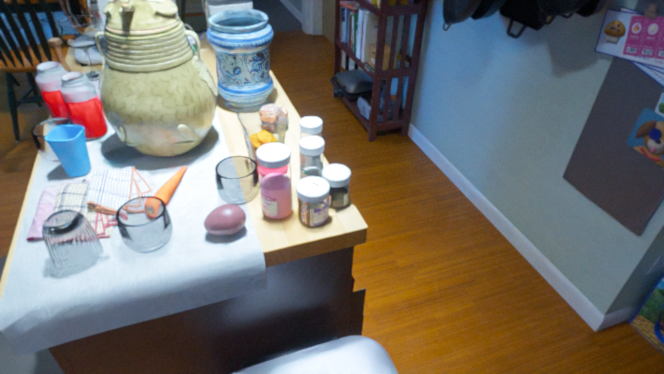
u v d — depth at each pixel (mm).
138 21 839
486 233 2192
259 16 1154
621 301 1693
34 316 693
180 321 869
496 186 2184
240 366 1031
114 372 890
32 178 957
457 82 2323
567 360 1652
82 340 808
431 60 2516
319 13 4334
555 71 1710
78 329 732
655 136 1370
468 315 1801
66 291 714
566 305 1853
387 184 2494
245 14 1170
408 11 2404
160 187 898
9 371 1546
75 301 710
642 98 1396
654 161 1398
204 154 1045
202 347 941
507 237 2159
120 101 889
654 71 1338
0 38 2423
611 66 1474
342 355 941
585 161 1645
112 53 869
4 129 2865
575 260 1797
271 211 852
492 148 2156
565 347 1695
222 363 999
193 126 957
